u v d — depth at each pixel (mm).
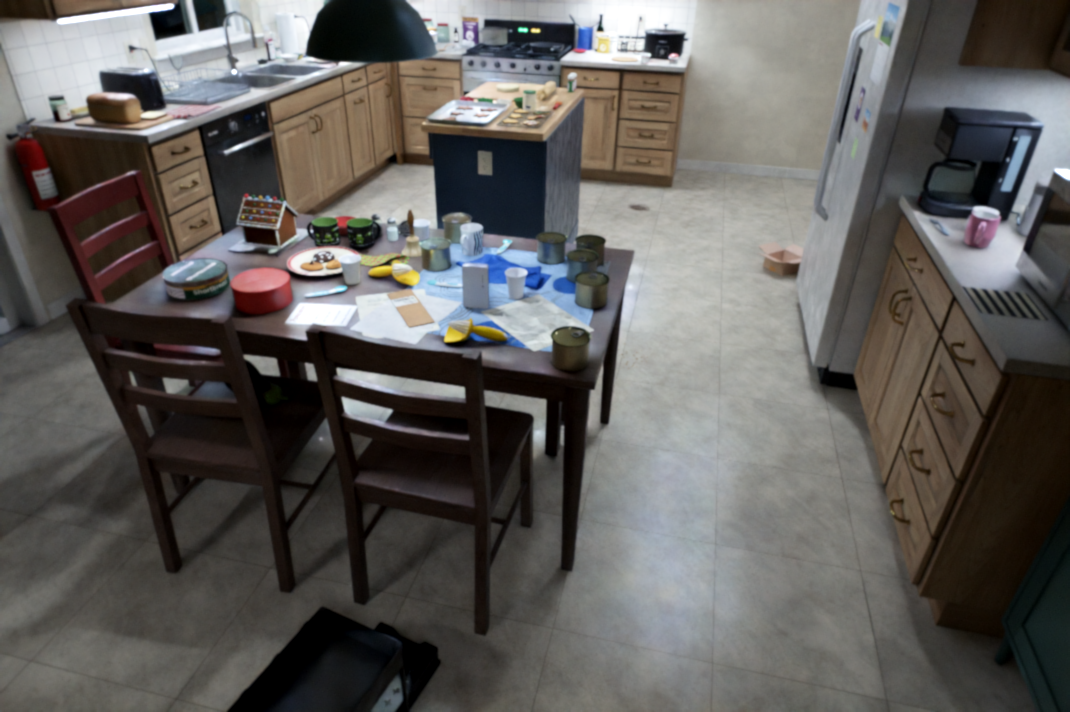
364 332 2014
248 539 2332
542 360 1903
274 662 1610
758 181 5755
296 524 2393
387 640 1672
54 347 3348
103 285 2477
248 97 3901
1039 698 1721
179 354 2482
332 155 4858
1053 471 1752
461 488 1896
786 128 5668
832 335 3031
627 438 2828
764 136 5738
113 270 2525
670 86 5122
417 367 1588
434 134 3494
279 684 1629
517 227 3641
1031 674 1770
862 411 3016
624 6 5493
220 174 3754
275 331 2012
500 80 5314
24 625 2034
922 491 2080
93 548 2287
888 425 2479
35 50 3292
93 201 2442
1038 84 2403
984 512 1857
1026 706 1874
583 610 2113
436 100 5581
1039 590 1786
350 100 4997
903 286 2524
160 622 2051
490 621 2074
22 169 3264
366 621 2066
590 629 2056
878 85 2618
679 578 2223
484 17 5776
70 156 3346
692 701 1870
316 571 2222
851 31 5229
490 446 2051
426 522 2412
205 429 2096
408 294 2217
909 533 2155
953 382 1965
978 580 1971
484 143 3457
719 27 5419
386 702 1839
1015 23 2310
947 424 1973
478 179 3559
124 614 2072
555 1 5591
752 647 2014
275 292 2090
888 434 2465
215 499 2490
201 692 1867
